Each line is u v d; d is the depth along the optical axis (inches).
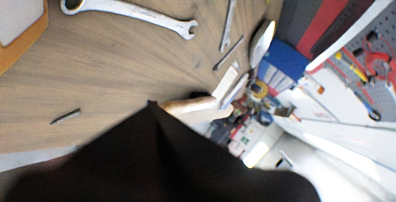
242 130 356.54
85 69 3.97
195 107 12.00
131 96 7.07
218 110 29.89
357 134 34.86
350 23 8.81
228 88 25.00
